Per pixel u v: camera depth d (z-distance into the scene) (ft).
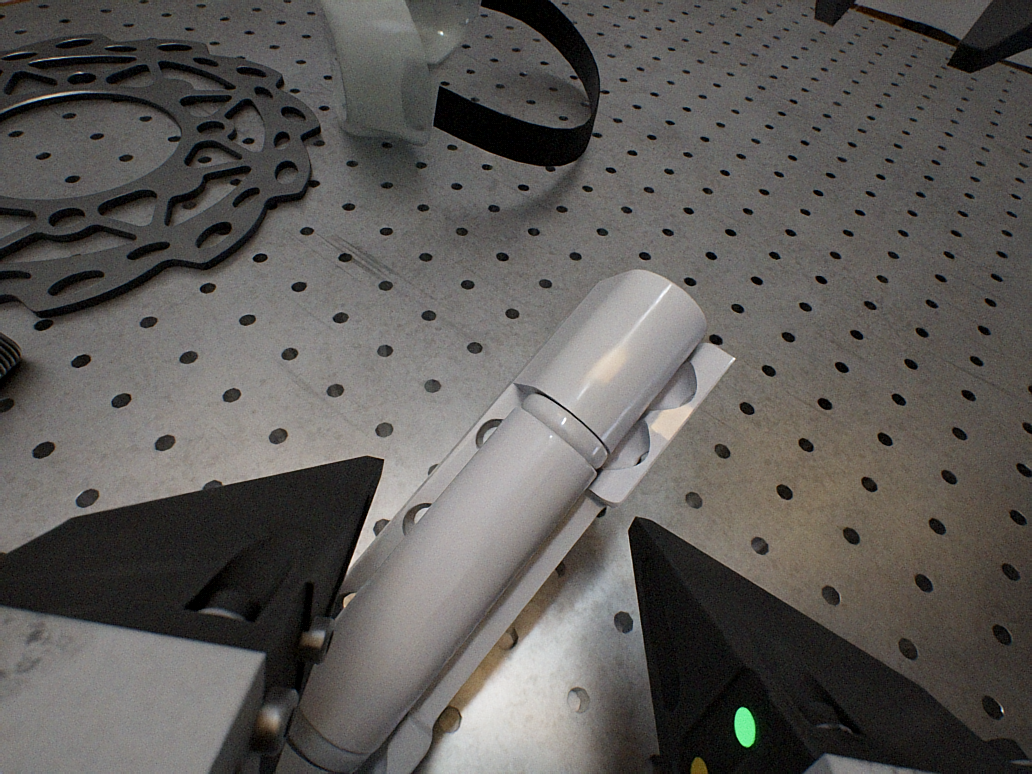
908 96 1.302
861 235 0.932
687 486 0.603
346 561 0.314
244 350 0.641
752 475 0.621
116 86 0.909
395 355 0.663
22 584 0.168
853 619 0.537
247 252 0.737
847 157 1.089
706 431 0.650
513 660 0.479
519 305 0.738
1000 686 0.515
